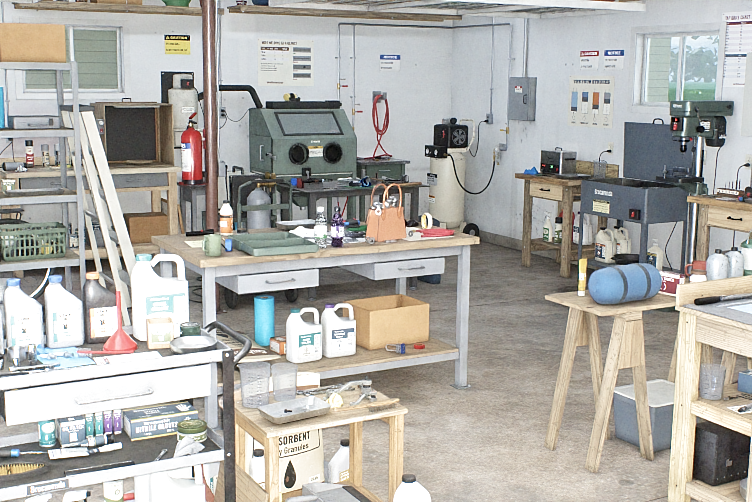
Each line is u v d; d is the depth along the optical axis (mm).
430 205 10616
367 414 3611
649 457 4579
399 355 5443
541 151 9147
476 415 5174
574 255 8789
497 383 5718
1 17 8679
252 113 9795
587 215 8960
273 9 9492
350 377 5804
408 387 5628
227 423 3187
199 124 9690
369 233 5323
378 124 10643
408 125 10824
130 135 9232
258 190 7465
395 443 3687
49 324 3219
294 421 3526
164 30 9383
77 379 2935
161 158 9364
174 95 9278
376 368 5349
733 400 3969
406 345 5646
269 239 5249
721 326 3791
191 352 3125
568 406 5330
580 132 9196
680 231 8209
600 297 4377
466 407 5297
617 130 8768
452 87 10988
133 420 3343
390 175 10406
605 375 4436
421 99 10852
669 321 7224
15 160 8901
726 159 7736
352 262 5176
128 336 3246
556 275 8866
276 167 9479
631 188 7935
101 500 4097
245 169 9993
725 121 7600
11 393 2840
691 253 7712
